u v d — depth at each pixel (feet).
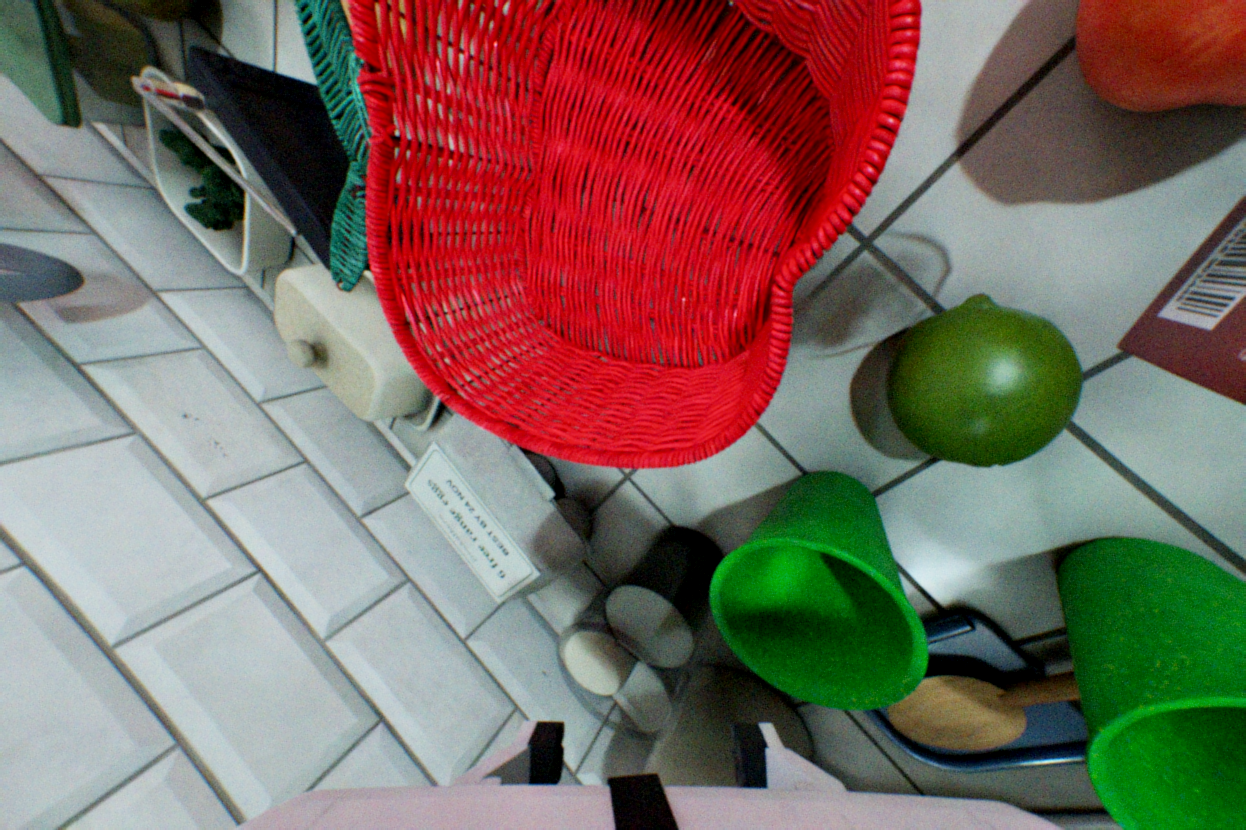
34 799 0.823
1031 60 0.577
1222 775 0.571
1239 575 0.660
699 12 0.697
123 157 1.686
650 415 0.789
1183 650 0.491
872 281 0.727
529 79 0.847
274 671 1.048
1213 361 0.469
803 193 0.731
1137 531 0.689
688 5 0.701
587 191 0.881
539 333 1.025
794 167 0.711
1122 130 0.564
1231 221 0.542
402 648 1.209
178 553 1.082
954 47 0.601
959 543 0.807
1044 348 0.533
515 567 1.081
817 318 0.784
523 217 0.973
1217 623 0.509
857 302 0.747
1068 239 0.612
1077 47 0.479
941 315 0.611
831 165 0.657
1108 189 0.583
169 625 1.011
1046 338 0.537
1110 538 0.705
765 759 0.482
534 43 0.810
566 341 1.034
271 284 1.587
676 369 0.902
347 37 0.687
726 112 0.729
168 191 1.427
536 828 0.342
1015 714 0.821
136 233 1.521
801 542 0.570
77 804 0.841
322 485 1.352
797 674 0.680
